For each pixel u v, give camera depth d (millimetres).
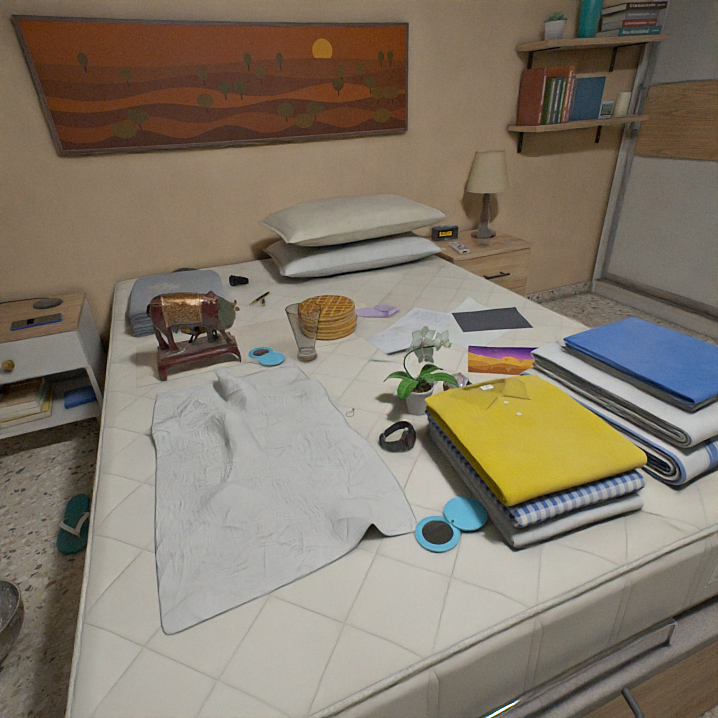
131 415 1107
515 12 2220
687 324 2630
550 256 2923
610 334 1036
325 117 2061
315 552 742
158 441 995
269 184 2113
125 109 1787
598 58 2482
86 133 1773
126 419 1094
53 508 1662
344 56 1992
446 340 988
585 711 769
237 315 1605
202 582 707
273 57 1897
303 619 654
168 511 834
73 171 1828
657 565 740
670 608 820
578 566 711
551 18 2176
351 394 1141
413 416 1051
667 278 2715
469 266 2235
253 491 834
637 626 799
